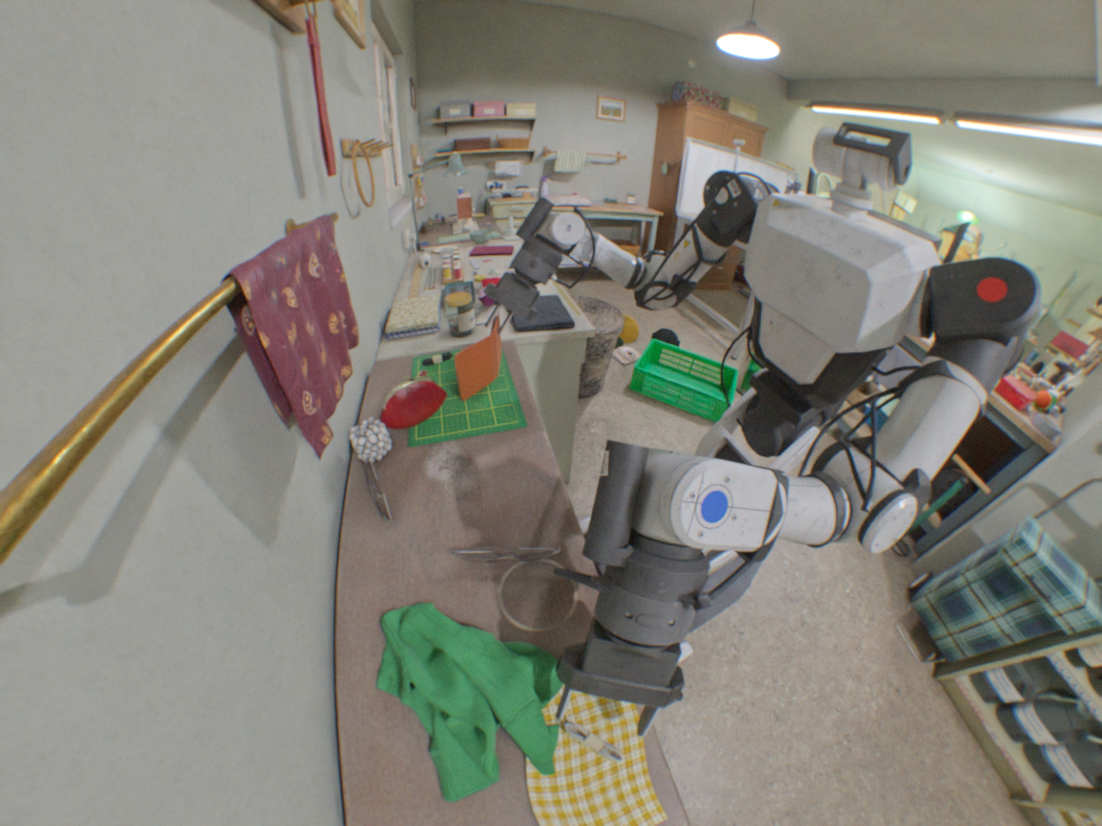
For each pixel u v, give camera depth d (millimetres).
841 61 1380
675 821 190
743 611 1052
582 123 2409
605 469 256
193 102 141
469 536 463
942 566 877
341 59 447
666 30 1798
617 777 234
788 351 436
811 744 633
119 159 94
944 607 670
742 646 951
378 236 952
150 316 148
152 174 124
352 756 226
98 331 103
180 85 121
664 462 257
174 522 158
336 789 203
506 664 313
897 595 968
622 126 2481
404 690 280
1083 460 374
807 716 709
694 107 2035
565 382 1116
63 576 67
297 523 356
